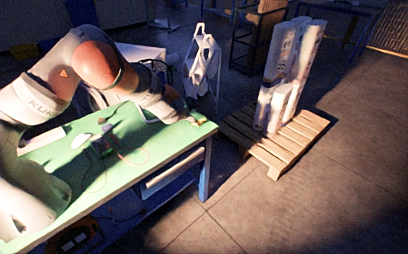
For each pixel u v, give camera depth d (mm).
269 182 1891
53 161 1036
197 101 1102
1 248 741
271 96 1965
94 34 585
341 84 3222
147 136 1174
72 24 4340
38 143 1092
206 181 1571
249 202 1744
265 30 3093
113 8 4741
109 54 573
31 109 581
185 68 3166
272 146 2029
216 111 2600
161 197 1576
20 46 3934
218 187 1850
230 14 5640
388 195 1798
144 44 4447
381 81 3299
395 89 3118
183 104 957
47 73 586
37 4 3872
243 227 1590
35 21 3966
